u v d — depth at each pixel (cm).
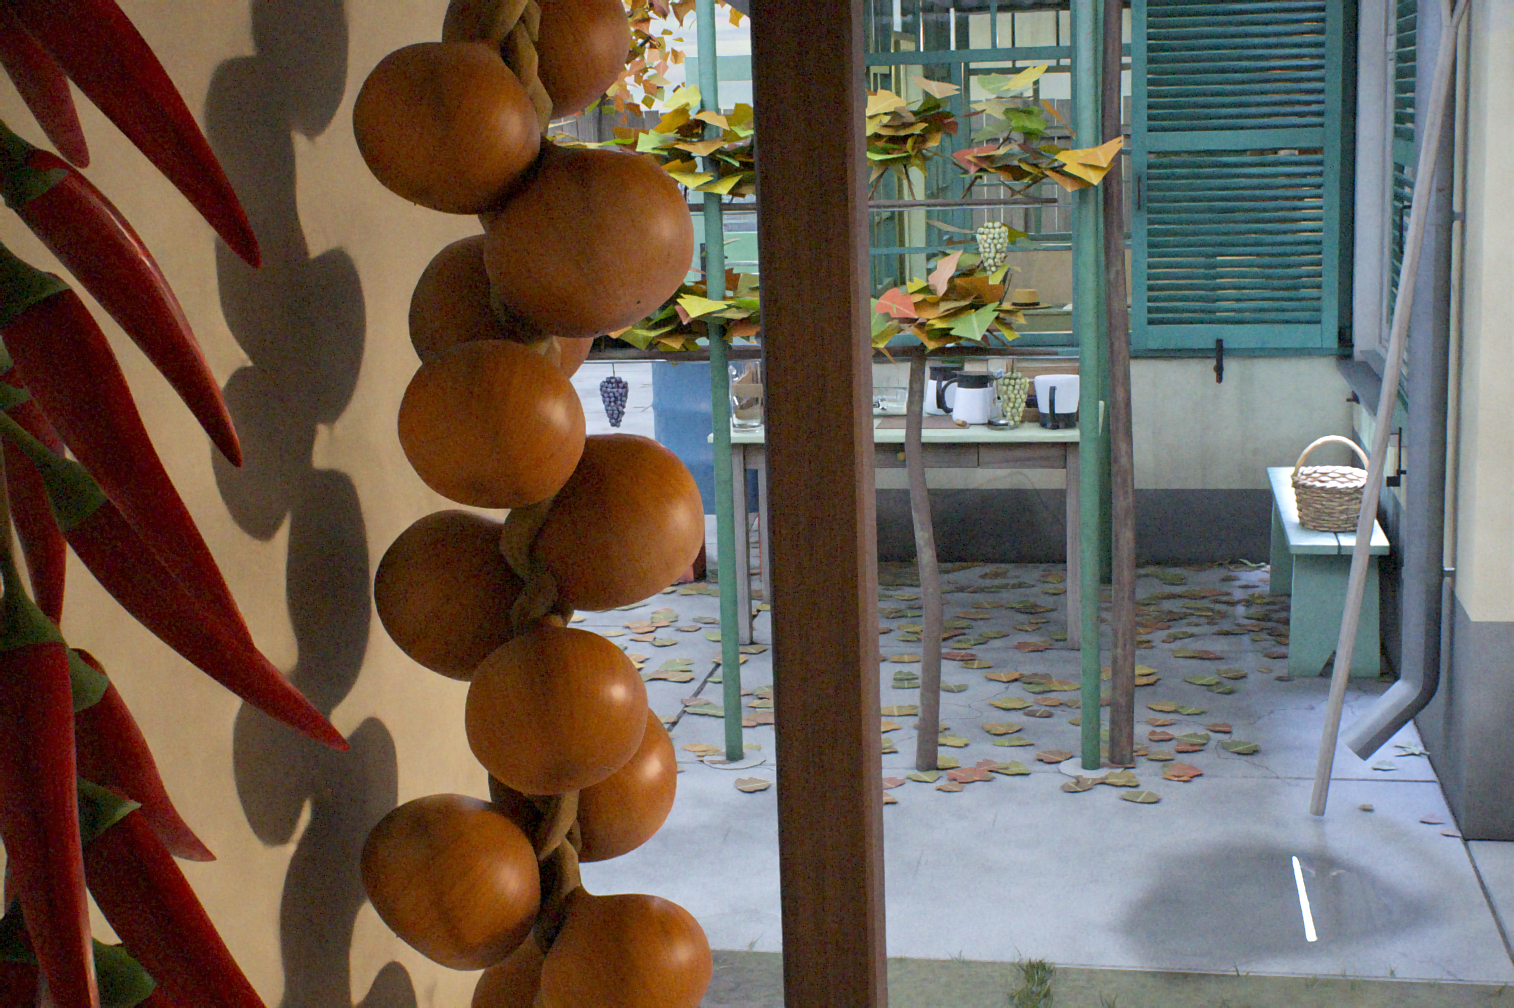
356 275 79.1
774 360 222.6
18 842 36.4
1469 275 489.9
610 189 68.1
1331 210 750.8
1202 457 784.8
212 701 66.9
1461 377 502.5
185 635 40.7
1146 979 424.9
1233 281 762.7
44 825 36.5
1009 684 641.2
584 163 68.8
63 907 36.1
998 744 581.3
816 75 215.9
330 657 76.7
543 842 75.4
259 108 70.4
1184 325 769.4
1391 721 520.0
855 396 222.0
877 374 802.2
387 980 82.4
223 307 67.7
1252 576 770.5
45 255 56.7
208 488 66.6
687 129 542.2
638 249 68.2
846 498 224.1
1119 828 512.7
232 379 68.4
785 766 231.4
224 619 37.1
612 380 560.2
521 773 70.1
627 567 73.2
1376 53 735.1
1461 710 501.9
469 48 68.6
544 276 68.3
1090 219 527.9
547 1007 73.2
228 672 41.2
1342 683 503.3
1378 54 735.0
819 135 217.0
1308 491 635.9
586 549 72.9
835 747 229.8
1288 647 671.7
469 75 67.1
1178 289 768.9
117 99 37.9
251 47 69.8
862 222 223.1
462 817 74.0
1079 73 522.1
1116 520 548.5
